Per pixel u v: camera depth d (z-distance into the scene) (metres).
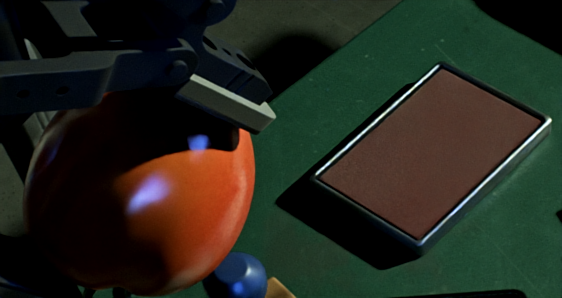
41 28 0.315
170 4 0.303
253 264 0.640
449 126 0.742
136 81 0.316
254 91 0.347
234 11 1.876
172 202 0.346
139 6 0.320
